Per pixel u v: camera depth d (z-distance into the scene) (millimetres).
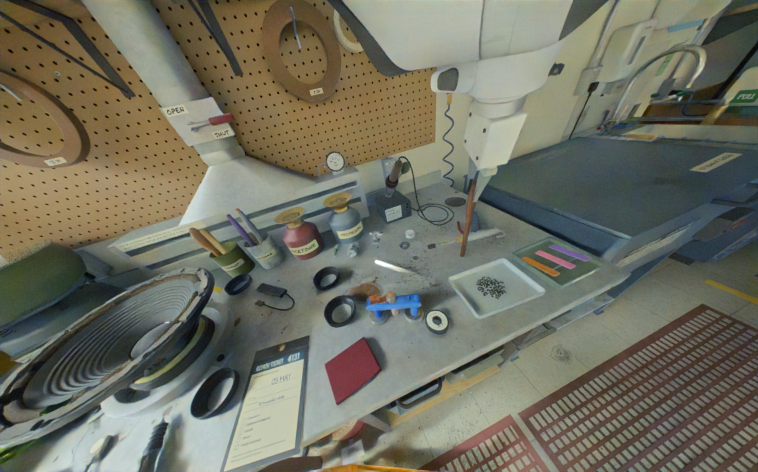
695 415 741
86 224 559
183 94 402
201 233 527
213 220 568
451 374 737
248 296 531
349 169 669
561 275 395
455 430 834
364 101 615
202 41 439
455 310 383
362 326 394
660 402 784
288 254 658
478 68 197
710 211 519
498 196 692
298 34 483
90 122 453
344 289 483
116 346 370
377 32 135
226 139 482
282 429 286
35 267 417
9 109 406
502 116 225
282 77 466
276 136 590
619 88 854
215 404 332
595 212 483
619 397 816
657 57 827
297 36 481
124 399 362
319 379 331
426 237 586
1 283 379
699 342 907
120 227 591
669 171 561
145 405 329
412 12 121
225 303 526
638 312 1055
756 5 830
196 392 333
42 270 424
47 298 433
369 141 691
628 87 925
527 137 967
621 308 1087
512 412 844
